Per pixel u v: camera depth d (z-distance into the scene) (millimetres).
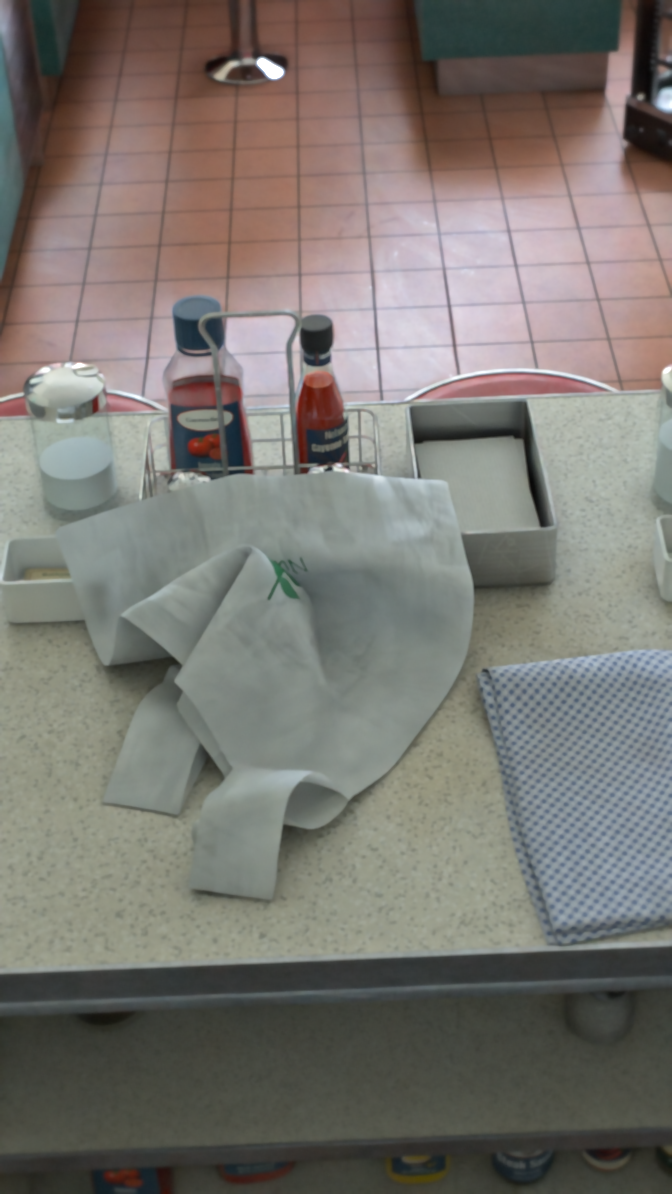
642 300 3558
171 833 1255
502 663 1383
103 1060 1430
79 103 4375
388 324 3518
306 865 1228
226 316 1387
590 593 1445
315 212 3893
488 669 1343
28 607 1425
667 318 3501
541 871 1208
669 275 3631
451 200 3916
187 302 1440
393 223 3842
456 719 1336
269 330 3515
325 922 1188
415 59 4515
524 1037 1434
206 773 1300
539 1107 1383
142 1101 1399
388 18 4729
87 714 1353
